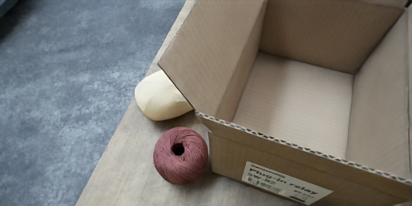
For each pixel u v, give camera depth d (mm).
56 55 1804
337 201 296
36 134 1473
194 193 383
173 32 570
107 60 1752
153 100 387
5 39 1918
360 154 346
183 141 356
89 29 1932
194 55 237
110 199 384
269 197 374
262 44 504
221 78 280
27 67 1756
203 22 246
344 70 479
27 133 1479
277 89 471
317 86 469
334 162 159
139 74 1670
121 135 440
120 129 447
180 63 221
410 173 235
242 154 284
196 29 237
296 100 456
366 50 426
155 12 1997
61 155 1395
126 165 411
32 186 1312
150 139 434
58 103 1581
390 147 277
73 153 1397
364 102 390
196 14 236
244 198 375
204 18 247
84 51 1810
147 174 402
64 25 1972
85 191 392
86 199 386
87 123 1494
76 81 1668
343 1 373
